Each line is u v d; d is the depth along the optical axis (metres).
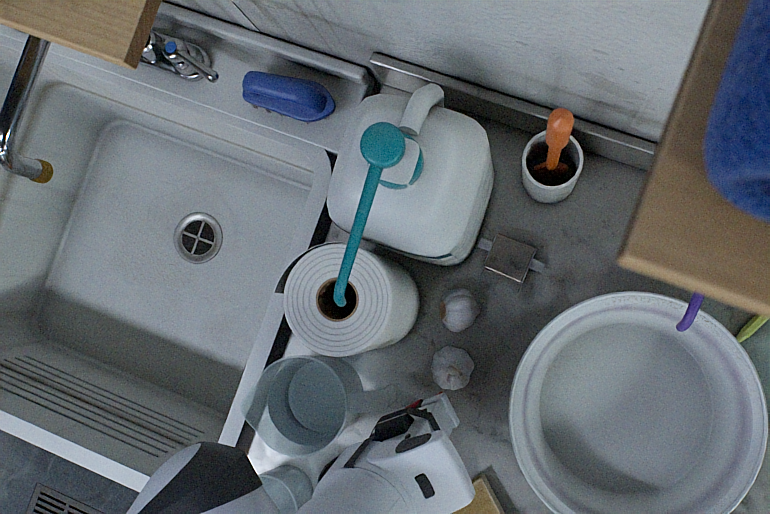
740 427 0.828
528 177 0.839
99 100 1.305
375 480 0.639
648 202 0.232
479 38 0.726
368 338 0.759
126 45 0.502
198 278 1.392
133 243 1.416
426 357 0.960
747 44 0.204
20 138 1.255
